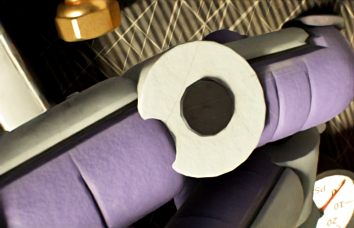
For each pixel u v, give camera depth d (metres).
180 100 0.073
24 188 0.065
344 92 0.085
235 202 0.084
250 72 0.077
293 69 0.081
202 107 0.074
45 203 0.065
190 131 0.073
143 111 0.071
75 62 0.241
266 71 0.079
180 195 0.159
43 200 0.065
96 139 0.069
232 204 0.084
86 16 0.211
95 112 0.070
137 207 0.072
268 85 0.079
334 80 0.083
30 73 0.205
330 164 0.280
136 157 0.069
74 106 0.072
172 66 0.073
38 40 0.232
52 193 0.065
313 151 0.095
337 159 0.308
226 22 0.257
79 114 0.070
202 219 0.081
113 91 0.073
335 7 0.273
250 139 0.076
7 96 0.248
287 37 0.084
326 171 0.268
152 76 0.072
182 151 0.073
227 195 0.085
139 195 0.071
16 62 0.200
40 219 0.065
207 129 0.074
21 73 0.202
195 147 0.073
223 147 0.075
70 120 0.070
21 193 0.065
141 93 0.071
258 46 0.082
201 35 0.256
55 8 0.230
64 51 0.238
